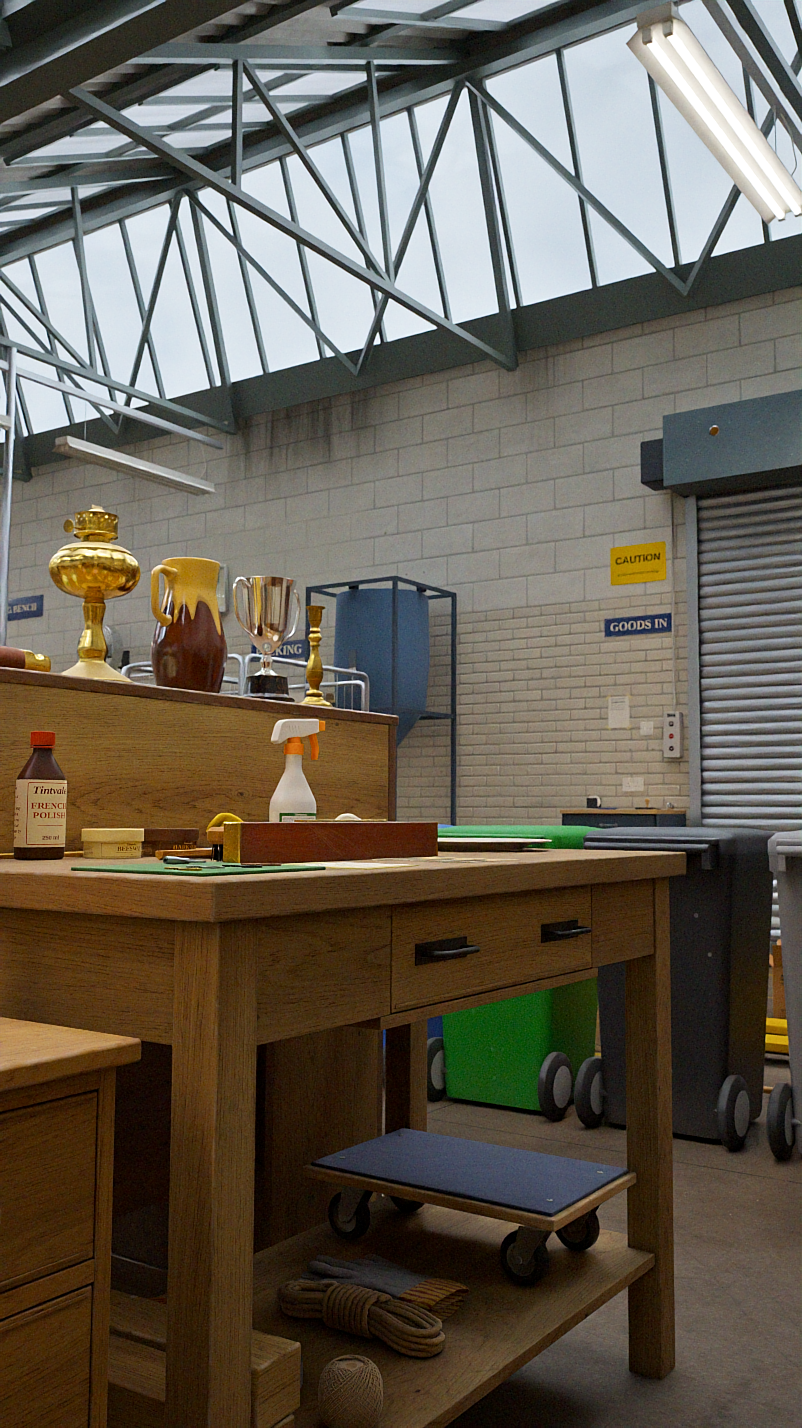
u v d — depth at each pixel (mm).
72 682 1804
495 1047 3817
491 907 1614
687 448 7613
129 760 1893
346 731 2361
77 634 11368
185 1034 1189
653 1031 2045
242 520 10292
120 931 1271
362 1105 2380
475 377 9067
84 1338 1082
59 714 1784
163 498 10852
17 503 12016
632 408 8320
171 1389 1165
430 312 7776
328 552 9739
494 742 8738
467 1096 3863
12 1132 1028
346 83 8511
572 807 8355
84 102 5449
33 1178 1044
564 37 7855
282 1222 2170
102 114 5542
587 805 8140
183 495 10713
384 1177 1984
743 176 4976
